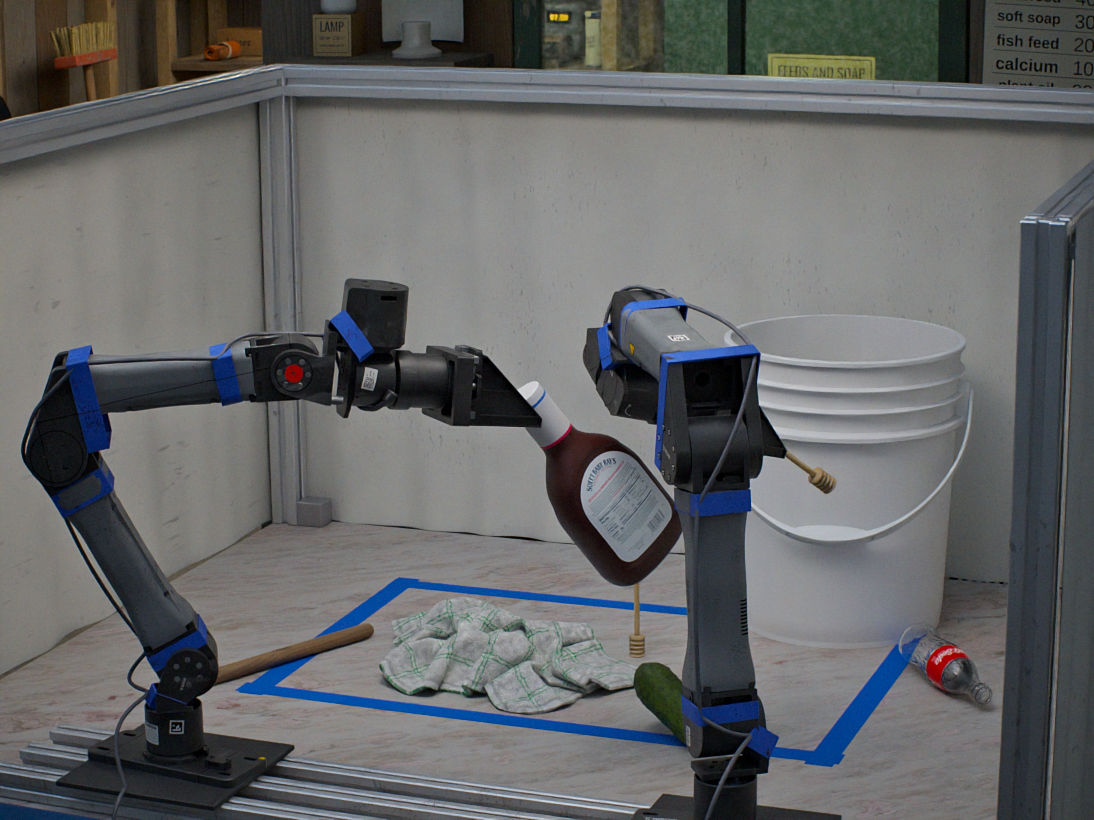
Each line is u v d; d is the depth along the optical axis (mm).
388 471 3624
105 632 3162
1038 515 2141
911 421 3009
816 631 3071
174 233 3332
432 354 2567
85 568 3175
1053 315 2090
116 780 2565
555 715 2856
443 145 3484
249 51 6685
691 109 3346
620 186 3405
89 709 2882
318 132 3545
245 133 3506
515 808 2543
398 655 2969
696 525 2337
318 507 3626
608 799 2525
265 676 2994
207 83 3290
